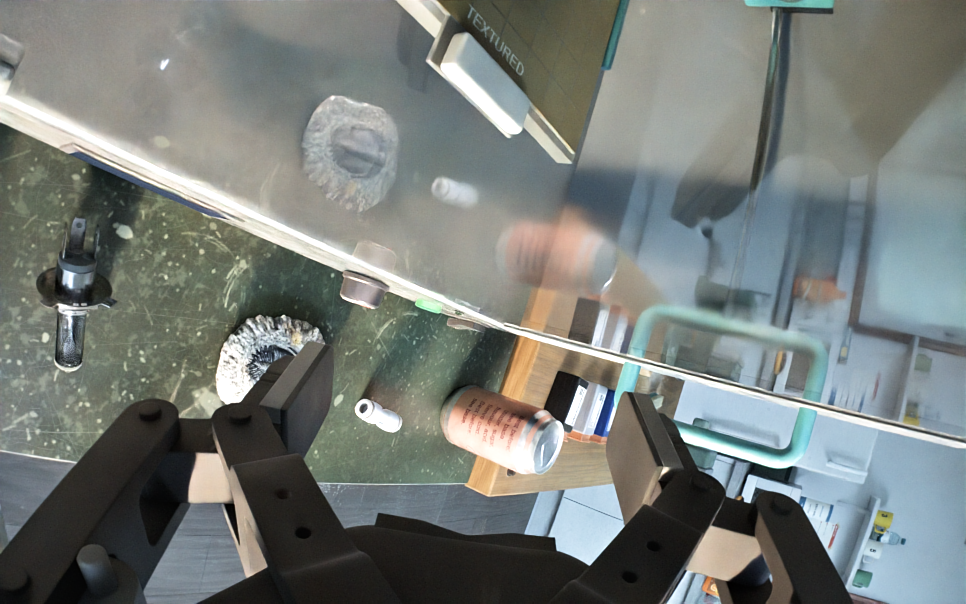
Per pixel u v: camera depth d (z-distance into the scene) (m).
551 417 0.499
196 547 1.131
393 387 0.480
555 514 2.479
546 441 0.493
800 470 2.343
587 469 0.842
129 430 0.088
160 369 0.304
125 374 0.285
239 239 0.336
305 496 0.078
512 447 0.479
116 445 0.083
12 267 0.221
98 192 0.255
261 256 0.352
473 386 0.548
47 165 0.227
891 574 1.917
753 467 2.431
